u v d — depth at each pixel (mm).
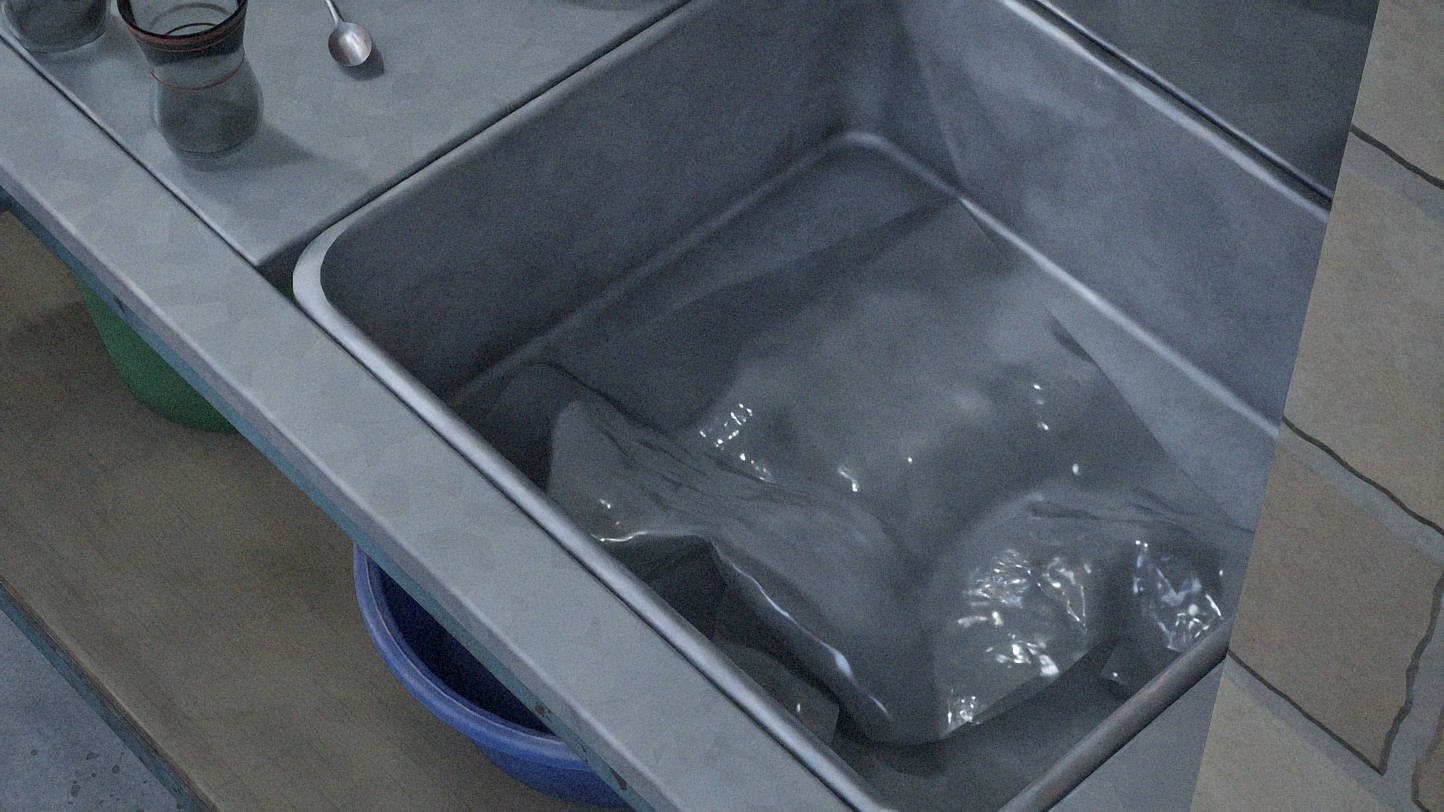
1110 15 1219
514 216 1214
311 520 1739
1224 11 1220
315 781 1615
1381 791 611
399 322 1200
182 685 1660
